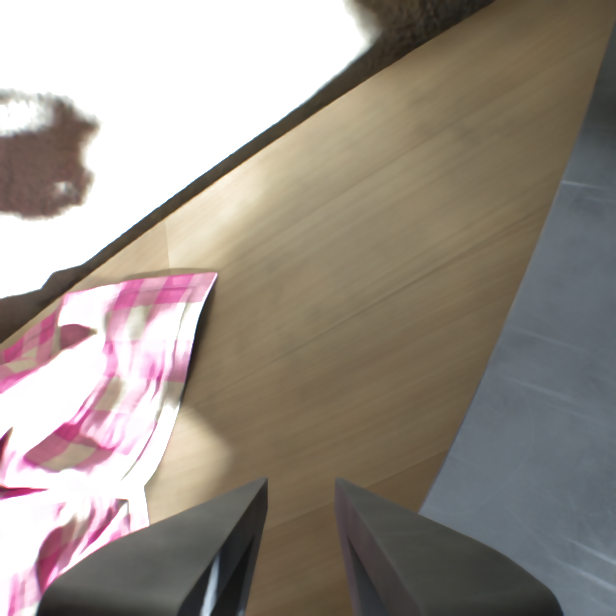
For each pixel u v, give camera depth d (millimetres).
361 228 274
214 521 98
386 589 82
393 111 303
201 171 388
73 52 295
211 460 255
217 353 287
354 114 320
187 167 382
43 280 428
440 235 246
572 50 254
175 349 297
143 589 67
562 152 230
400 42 343
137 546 82
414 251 249
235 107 354
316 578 201
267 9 306
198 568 76
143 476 265
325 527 209
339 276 267
